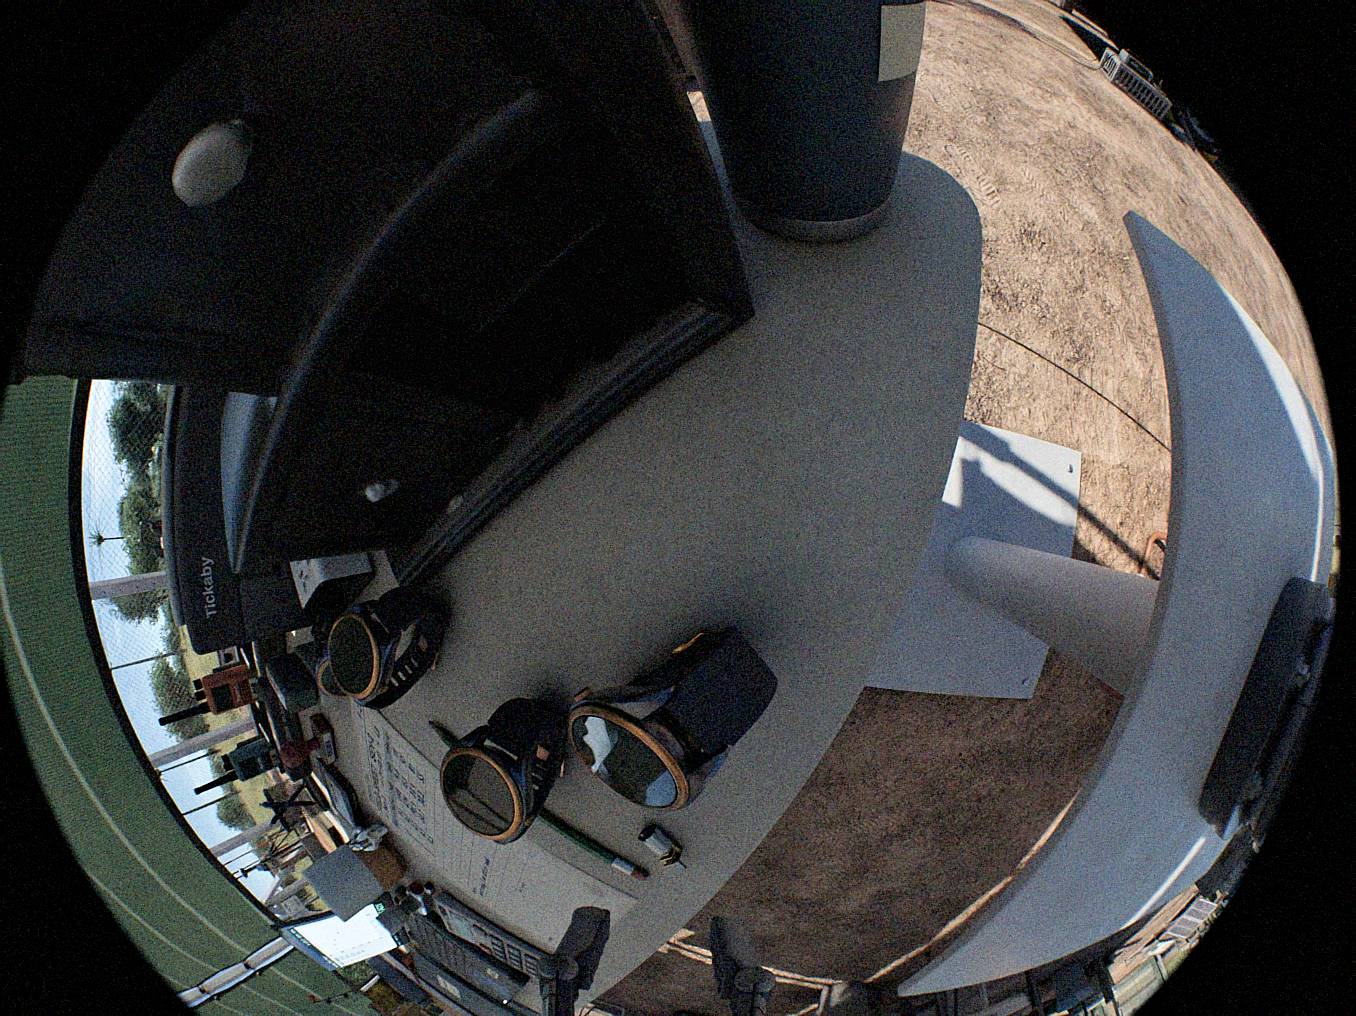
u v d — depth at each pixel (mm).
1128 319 447
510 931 247
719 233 83
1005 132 452
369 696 144
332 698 247
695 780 93
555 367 145
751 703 102
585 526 169
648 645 164
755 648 150
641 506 160
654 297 131
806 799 873
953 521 717
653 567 161
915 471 126
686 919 175
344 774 306
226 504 91
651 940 187
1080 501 601
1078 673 609
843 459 135
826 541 139
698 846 166
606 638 170
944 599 734
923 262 114
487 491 163
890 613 133
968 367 115
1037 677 649
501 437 155
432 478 152
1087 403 564
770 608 147
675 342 134
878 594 134
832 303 129
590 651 173
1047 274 548
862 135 64
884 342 125
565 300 142
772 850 912
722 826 161
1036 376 616
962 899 697
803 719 146
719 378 146
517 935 244
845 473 135
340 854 237
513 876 218
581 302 140
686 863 170
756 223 134
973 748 722
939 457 123
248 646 297
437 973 345
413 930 338
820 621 142
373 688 144
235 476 83
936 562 736
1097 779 78
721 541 151
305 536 118
